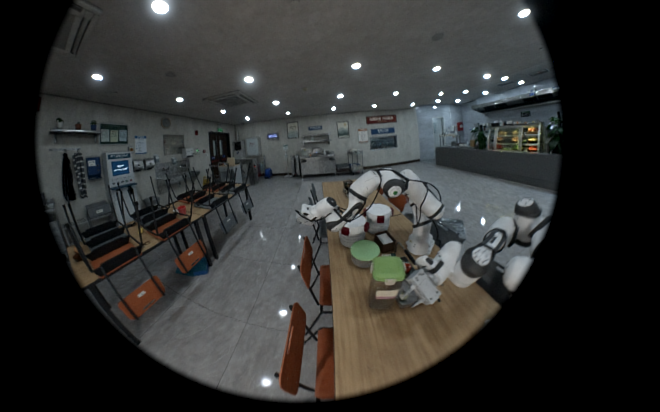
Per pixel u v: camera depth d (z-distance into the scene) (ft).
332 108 15.955
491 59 3.043
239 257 4.703
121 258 1.147
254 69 5.805
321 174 19.009
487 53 2.815
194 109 10.139
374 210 3.018
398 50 4.470
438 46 3.624
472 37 2.440
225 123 18.945
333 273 1.926
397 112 18.253
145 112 7.412
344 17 3.103
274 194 12.783
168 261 3.494
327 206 2.333
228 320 1.882
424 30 3.024
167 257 3.693
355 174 16.889
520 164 3.372
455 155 10.722
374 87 9.146
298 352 0.655
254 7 2.583
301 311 1.269
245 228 7.097
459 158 10.122
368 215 3.009
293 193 12.769
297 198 11.499
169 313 1.455
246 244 5.654
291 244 5.707
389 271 1.097
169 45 2.946
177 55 3.537
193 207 4.781
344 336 0.762
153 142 8.106
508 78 4.556
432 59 4.646
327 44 4.441
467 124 15.310
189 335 1.090
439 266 0.775
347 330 0.838
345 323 0.946
